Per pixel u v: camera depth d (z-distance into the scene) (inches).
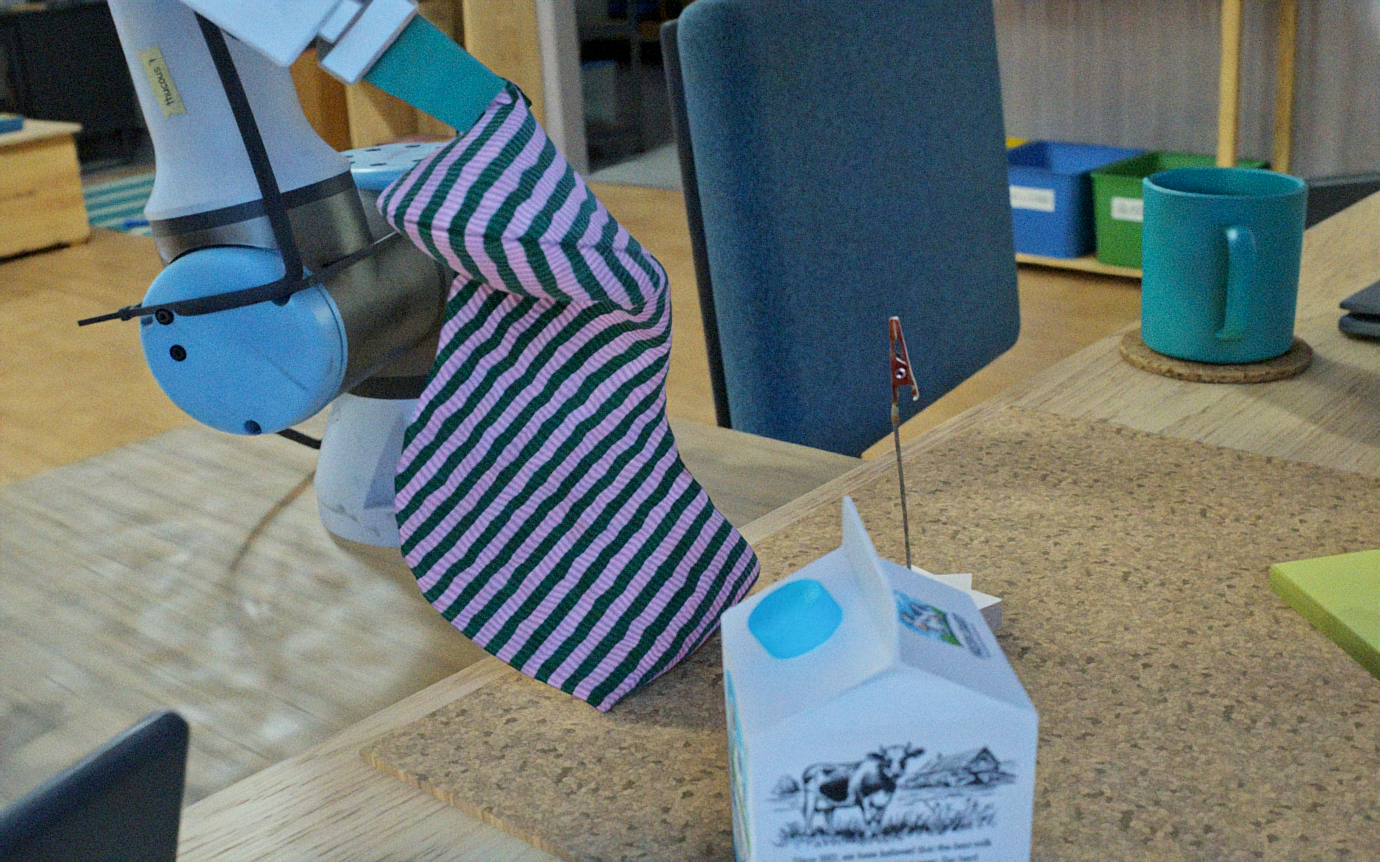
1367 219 42.77
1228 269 29.22
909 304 43.58
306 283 23.66
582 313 18.35
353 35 14.95
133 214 197.18
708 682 19.36
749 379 38.44
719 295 38.17
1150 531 22.96
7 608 28.49
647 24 321.71
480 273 16.09
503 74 193.58
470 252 15.70
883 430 42.95
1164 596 20.89
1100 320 129.08
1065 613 20.60
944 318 45.60
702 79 36.08
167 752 10.72
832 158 39.32
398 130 214.69
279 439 37.03
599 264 16.32
